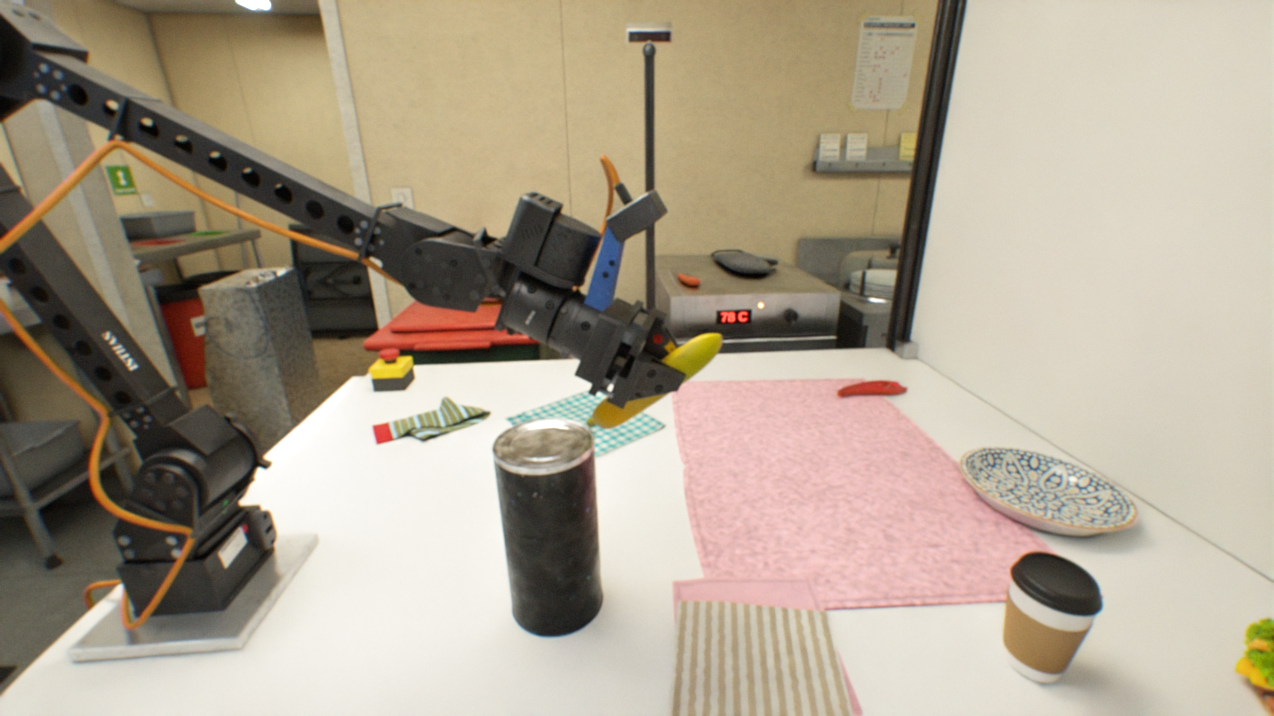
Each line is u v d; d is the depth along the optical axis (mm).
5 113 470
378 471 849
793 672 510
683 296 1444
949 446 905
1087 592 466
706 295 1449
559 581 530
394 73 1842
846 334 1912
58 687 504
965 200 1102
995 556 651
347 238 458
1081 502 748
